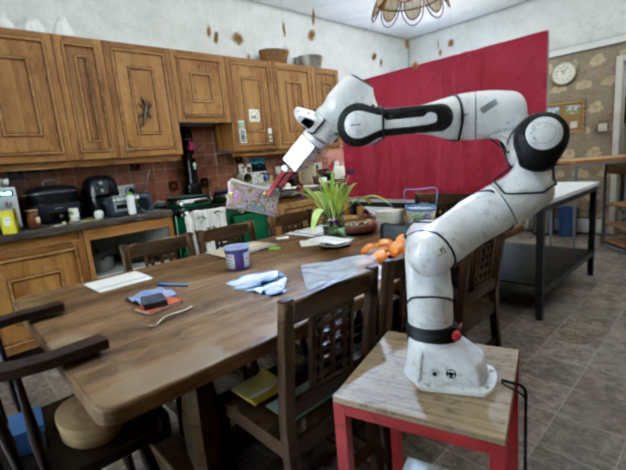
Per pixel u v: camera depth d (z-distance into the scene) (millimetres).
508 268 3198
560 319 2746
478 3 5019
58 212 2939
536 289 2731
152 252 2115
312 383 1151
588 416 1771
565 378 2066
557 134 805
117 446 1157
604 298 3035
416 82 3083
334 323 1172
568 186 3269
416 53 6301
